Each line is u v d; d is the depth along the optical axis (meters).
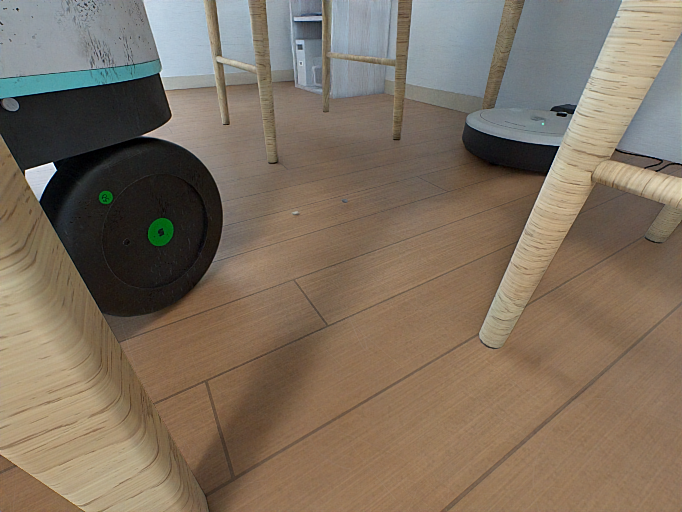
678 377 0.298
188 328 0.345
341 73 1.407
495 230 0.512
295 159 0.785
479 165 0.753
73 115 0.225
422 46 1.305
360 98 1.453
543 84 0.967
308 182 0.669
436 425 0.262
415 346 0.326
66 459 0.110
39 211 0.093
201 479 0.230
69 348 0.091
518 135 0.663
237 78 1.773
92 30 0.221
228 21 1.631
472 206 0.581
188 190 0.349
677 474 0.233
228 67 1.731
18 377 0.087
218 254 0.457
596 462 0.239
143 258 0.320
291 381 0.294
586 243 0.482
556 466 0.237
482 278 0.414
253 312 0.365
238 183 0.664
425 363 0.310
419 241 0.486
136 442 0.124
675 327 0.347
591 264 0.439
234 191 0.632
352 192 0.629
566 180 0.218
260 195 0.617
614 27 0.179
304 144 0.885
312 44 1.561
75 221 0.253
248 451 0.245
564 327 0.347
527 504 0.218
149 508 0.150
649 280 0.412
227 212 0.561
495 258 0.450
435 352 0.320
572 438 0.253
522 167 0.690
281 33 1.780
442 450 0.246
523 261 0.262
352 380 0.295
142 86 0.272
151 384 0.291
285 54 1.844
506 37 0.927
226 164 0.756
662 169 0.733
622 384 0.292
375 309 0.369
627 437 0.254
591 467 0.237
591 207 0.578
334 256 0.454
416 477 0.231
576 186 0.217
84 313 0.103
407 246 0.475
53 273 0.089
